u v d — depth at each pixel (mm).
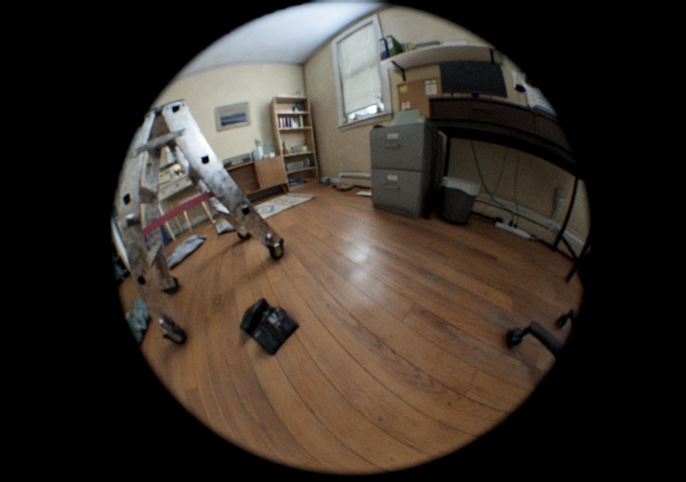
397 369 232
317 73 1308
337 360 265
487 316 281
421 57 454
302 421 125
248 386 172
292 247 705
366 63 855
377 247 655
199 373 138
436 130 566
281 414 131
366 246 669
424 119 640
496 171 678
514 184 596
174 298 342
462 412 90
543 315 163
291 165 2022
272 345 273
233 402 115
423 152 661
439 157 877
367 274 514
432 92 690
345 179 1980
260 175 1645
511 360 133
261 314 357
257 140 1639
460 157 860
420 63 539
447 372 194
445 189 778
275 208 1350
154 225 168
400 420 123
